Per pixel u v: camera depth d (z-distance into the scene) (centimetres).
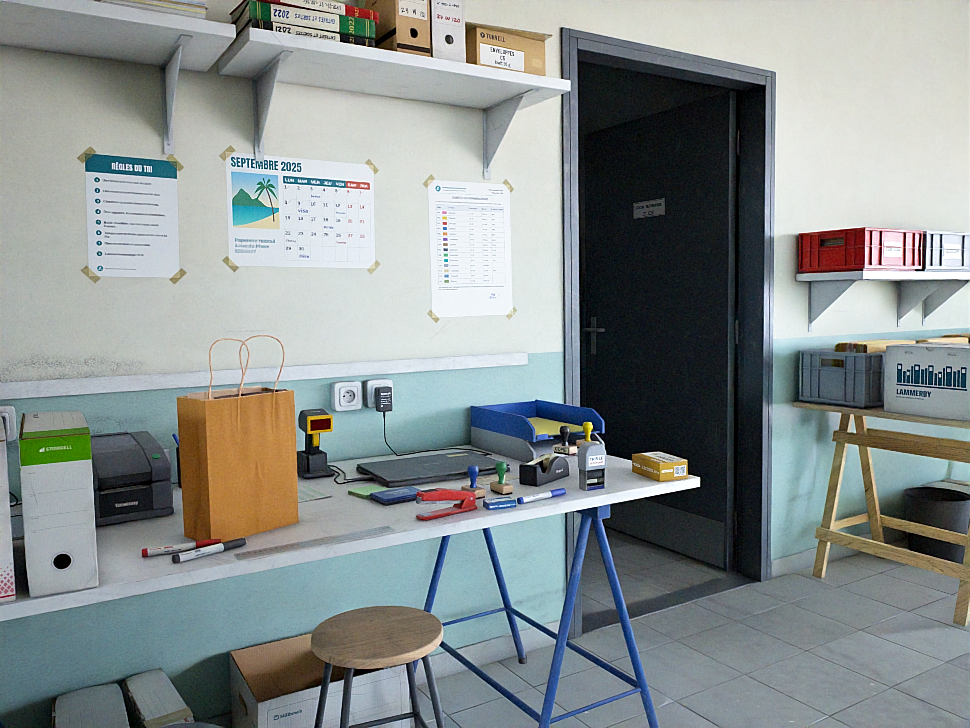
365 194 229.8
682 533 363.7
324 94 221.9
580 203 445.2
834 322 349.0
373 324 233.5
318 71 205.4
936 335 392.4
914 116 372.5
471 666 214.5
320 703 187.2
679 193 354.3
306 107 219.4
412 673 195.1
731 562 343.3
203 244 207.0
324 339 225.8
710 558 349.8
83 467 127.1
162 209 201.2
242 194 211.5
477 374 253.2
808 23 329.0
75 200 190.9
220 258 209.4
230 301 211.4
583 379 451.1
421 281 241.0
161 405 203.6
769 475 329.7
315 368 223.2
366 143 229.3
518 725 222.8
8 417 182.8
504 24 251.6
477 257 250.9
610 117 419.8
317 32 192.3
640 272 378.6
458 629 254.7
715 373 341.8
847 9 342.0
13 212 184.3
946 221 391.8
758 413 327.3
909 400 293.1
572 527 275.8
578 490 189.4
